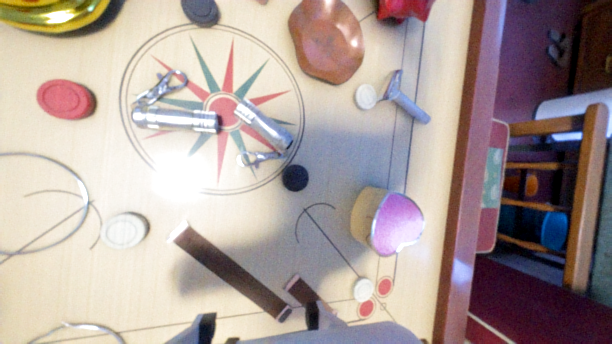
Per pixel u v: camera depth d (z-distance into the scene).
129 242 0.166
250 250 0.208
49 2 0.131
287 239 0.221
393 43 0.255
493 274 0.556
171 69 0.176
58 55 0.151
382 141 0.258
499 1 0.293
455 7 0.289
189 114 0.167
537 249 0.637
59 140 0.154
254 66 0.200
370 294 0.254
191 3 0.172
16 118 0.146
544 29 1.415
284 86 0.211
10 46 0.143
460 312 0.300
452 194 0.301
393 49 0.256
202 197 0.190
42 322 0.156
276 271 0.219
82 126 0.158
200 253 0.192
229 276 0.201
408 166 0.275
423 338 0.321
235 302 0.205
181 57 0.178
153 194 0.176
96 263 0.165
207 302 0.196
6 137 0.144
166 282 0.183
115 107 0.164
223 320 0.202
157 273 0.181
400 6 0.209
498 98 1.280
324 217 0.235
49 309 0.157
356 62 0.230
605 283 0.557
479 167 0.297
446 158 0.299
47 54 0.149
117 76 0.164
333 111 0.232
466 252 0.297
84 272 0.163
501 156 0.676
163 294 0.183
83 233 0.162
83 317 0.164
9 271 0.148
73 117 0.150
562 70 1.526
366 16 0.240
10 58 0.143
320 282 0.238
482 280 0.511
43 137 0.151
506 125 0.719
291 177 0.210
